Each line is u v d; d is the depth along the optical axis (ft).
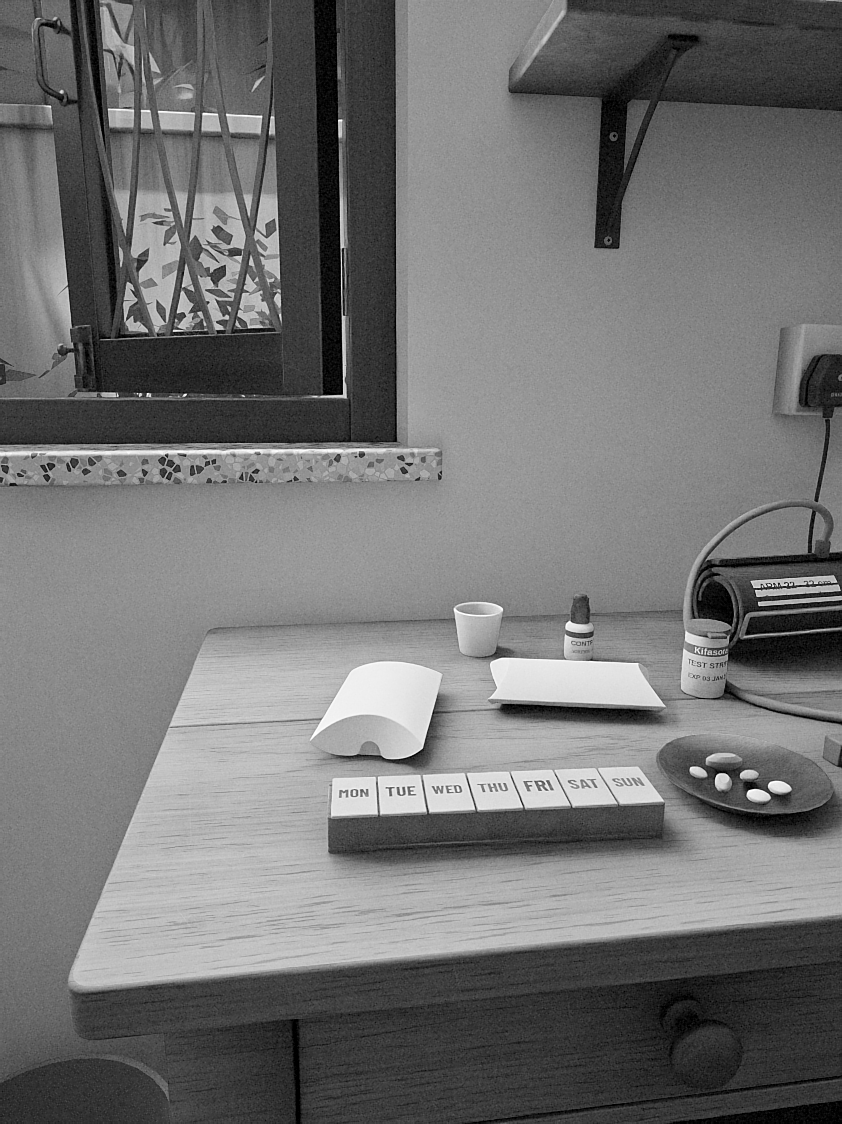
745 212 2.467
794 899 1.154
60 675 2.497
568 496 2.597
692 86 2.230
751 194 2.457
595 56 2.028
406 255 2.385
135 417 2.650
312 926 1.093
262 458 2.336
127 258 3.188
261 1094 1.163
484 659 2.151
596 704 1.751
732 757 1.510
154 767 1.542
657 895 1.162
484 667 2.091
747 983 1.268
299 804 1.409
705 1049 1.153
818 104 2.370
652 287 2.480
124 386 3.305
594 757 1.590
